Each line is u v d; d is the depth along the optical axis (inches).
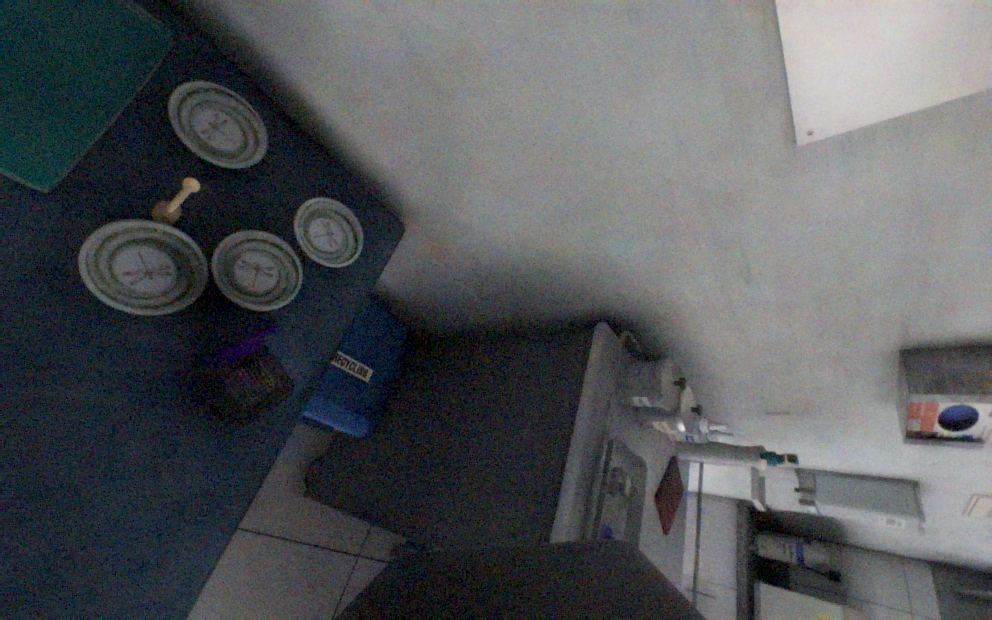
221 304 18.02
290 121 21.61
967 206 16.58
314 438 47.17
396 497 33.06
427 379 39.85
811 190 17.92
